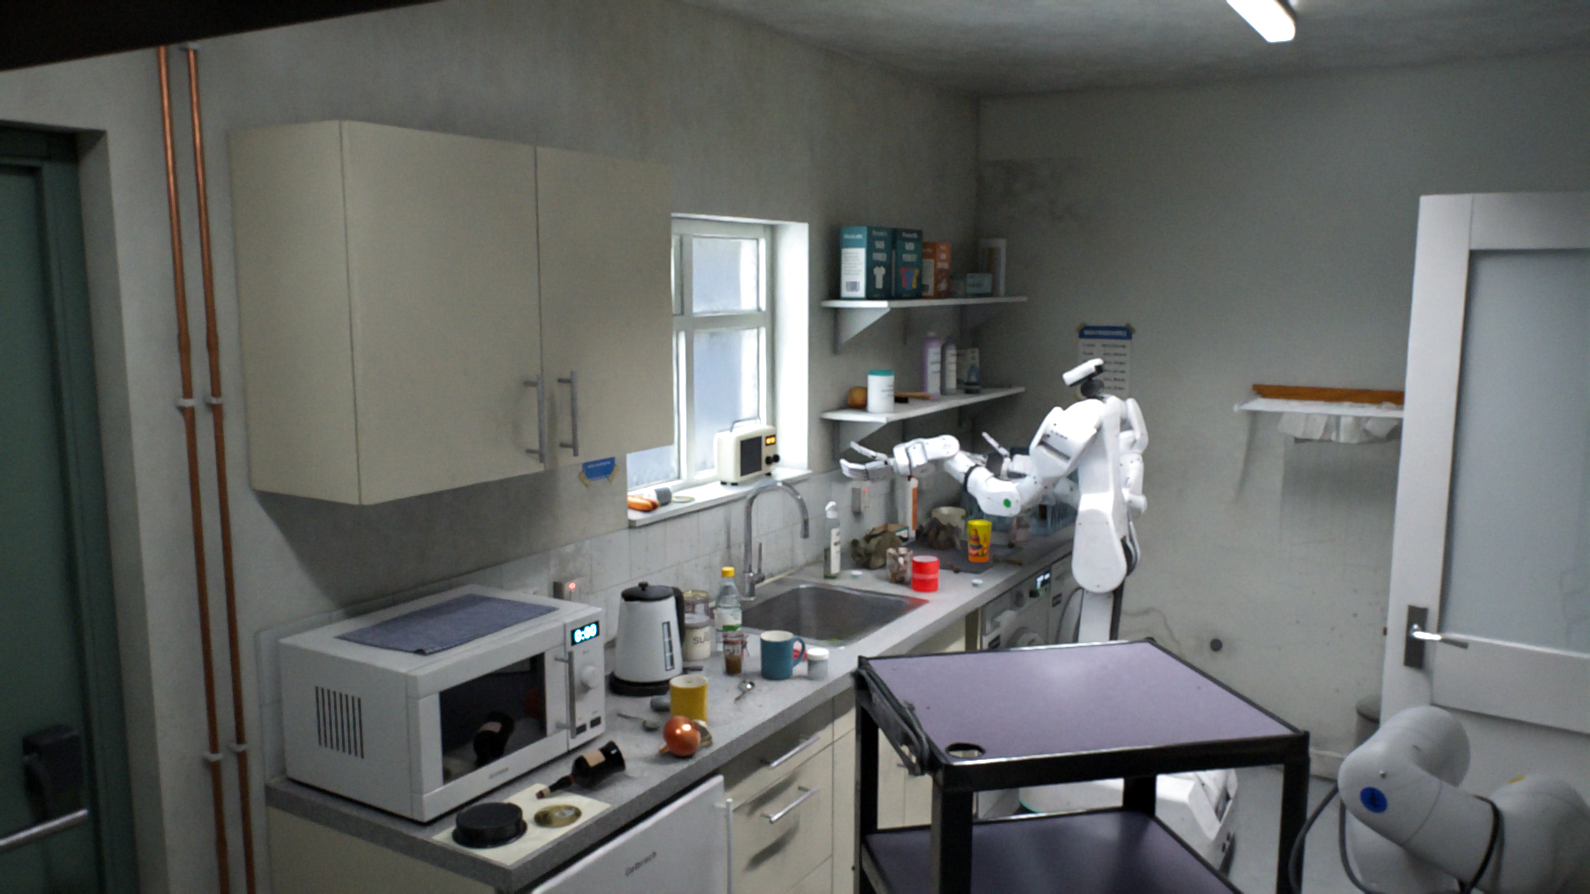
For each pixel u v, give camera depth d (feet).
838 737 9.449
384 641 6.956
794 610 11.664
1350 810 3.778
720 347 11.859
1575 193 8.194
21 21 1.255
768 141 11.368
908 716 6.817
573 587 9.222
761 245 12.254
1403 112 13.150
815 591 11.741
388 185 6.366
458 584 8.352
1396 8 10.389
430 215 6.626
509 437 7.287
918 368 14.654
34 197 6.167
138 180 6.232
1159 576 15.196
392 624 7.301
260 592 7.039
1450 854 3.546
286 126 6.356
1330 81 13.481
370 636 7.057
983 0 10.134
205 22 1.100
